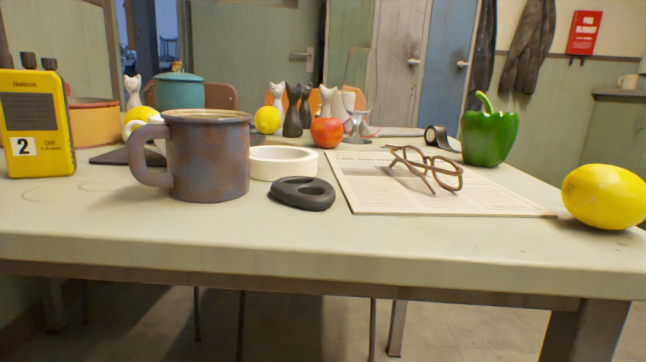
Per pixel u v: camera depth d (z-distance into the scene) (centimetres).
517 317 136.4
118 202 32.9
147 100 139.6
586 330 31.0
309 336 120.4
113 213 30.3
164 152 43.6
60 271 31.8
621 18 241.1
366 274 26.3
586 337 31.2
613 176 30.1
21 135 36.8
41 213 29.5
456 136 222.6
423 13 203.9
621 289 25.9
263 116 73.2
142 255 26.6
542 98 257.3
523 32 233.8
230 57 231.9
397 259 25.9
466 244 28.0
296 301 138.9
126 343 113.0
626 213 29.7
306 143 68.4
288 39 229.4
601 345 31.4
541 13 233.7
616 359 117.5
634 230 32.9
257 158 42.2
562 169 271.1
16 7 103.0
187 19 229.4
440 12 203.4
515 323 132.9
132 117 54.9
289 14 225.3
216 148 32.7
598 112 251.9
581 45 243.0
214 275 31.3
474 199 38.2
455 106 217.6
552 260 26.1
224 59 232.2
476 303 31.1
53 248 26.7
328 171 48.2
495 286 26.2
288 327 124.2
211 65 233.1
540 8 233.1
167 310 129.6
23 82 35.7
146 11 273.8
